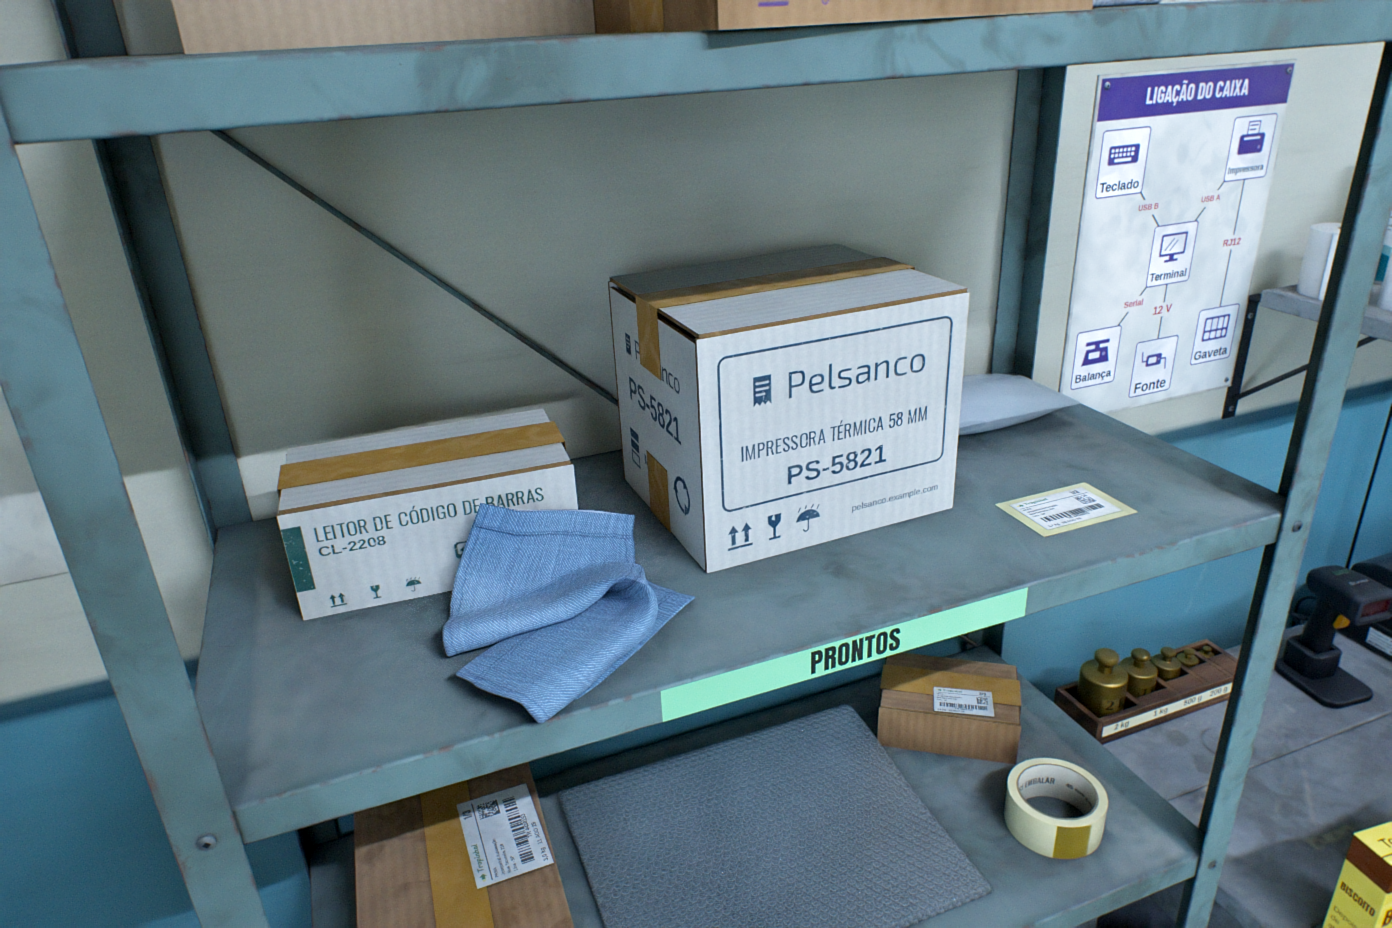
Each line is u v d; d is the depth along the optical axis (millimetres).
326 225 829
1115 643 1452
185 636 921
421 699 639
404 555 738
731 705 1213
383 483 727
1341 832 1125
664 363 760
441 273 880
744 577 760
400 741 602
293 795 567
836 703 1225
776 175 964
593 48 470
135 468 847
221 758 595
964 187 1050
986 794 1072
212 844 552
